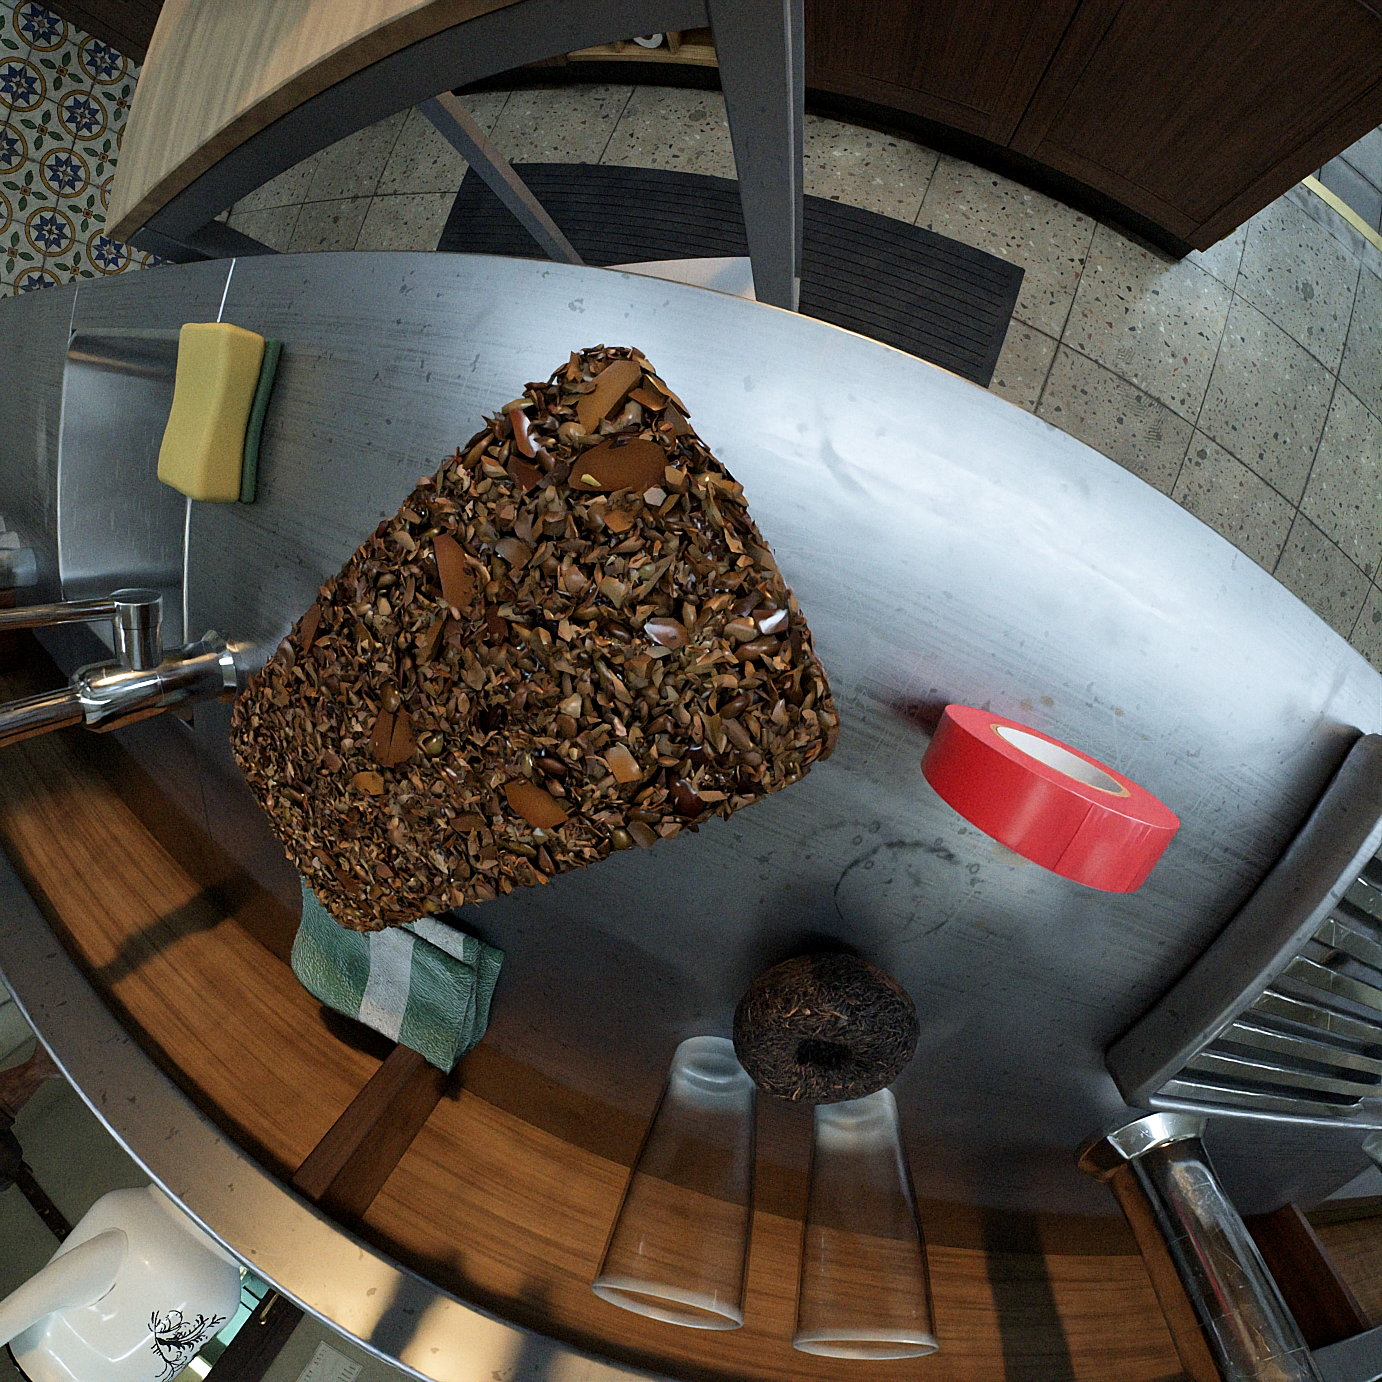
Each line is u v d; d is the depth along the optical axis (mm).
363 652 126
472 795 129
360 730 133
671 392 96
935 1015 189
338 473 179
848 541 146
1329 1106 120
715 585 98
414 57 107
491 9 91
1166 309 644
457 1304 101
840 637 155
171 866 333
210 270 163
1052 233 664
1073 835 84
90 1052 105
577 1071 256
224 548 208
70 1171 885
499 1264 197
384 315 154
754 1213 278
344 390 167
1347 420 560
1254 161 300
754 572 97
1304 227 452
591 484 98
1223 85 234
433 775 131
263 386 169
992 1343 182
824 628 155
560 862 128
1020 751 105
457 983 220
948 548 140
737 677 103
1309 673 114
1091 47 300
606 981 223
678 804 115
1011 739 133
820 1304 215
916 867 171
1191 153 362
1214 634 123
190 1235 123
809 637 105
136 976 235
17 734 113
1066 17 277
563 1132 291
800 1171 250
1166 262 608
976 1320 201
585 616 108
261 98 102
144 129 112
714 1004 212
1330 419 578
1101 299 682
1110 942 161
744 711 106
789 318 130
